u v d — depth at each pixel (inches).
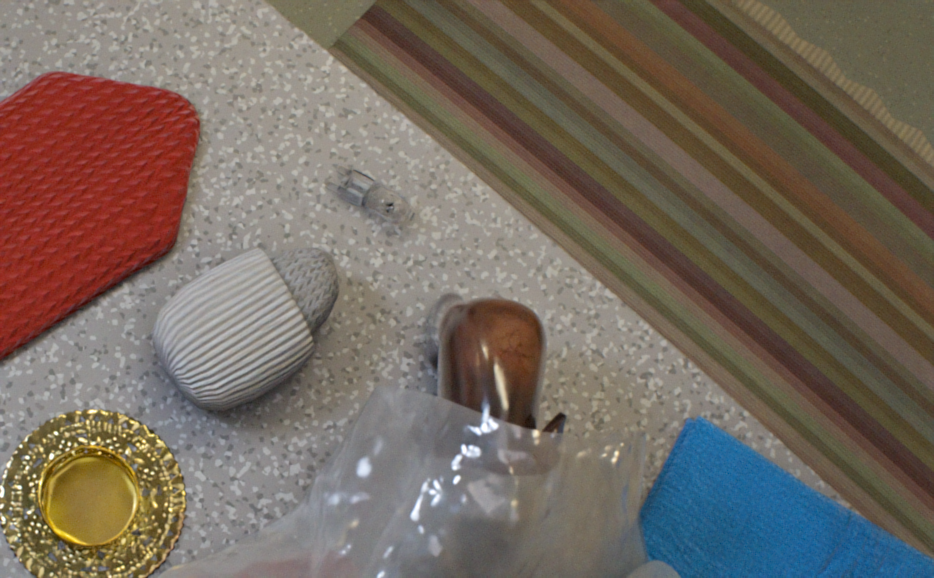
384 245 30.07
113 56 30.82
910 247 67.22
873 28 69.50
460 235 30.11
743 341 66.37
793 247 67.24
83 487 29.10
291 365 28.40
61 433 29.36
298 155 30.41
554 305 29.84
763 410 65.79
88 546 28.36
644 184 67.76
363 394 29.52
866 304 66.75
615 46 68.96
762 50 68.96
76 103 30.23
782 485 28.89
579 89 68.58
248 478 29.23
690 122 68.29
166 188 29.89
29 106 30.32
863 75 69.04
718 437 29.08
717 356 66.24
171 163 29.99
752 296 66.79
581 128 68.24
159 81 30.71
